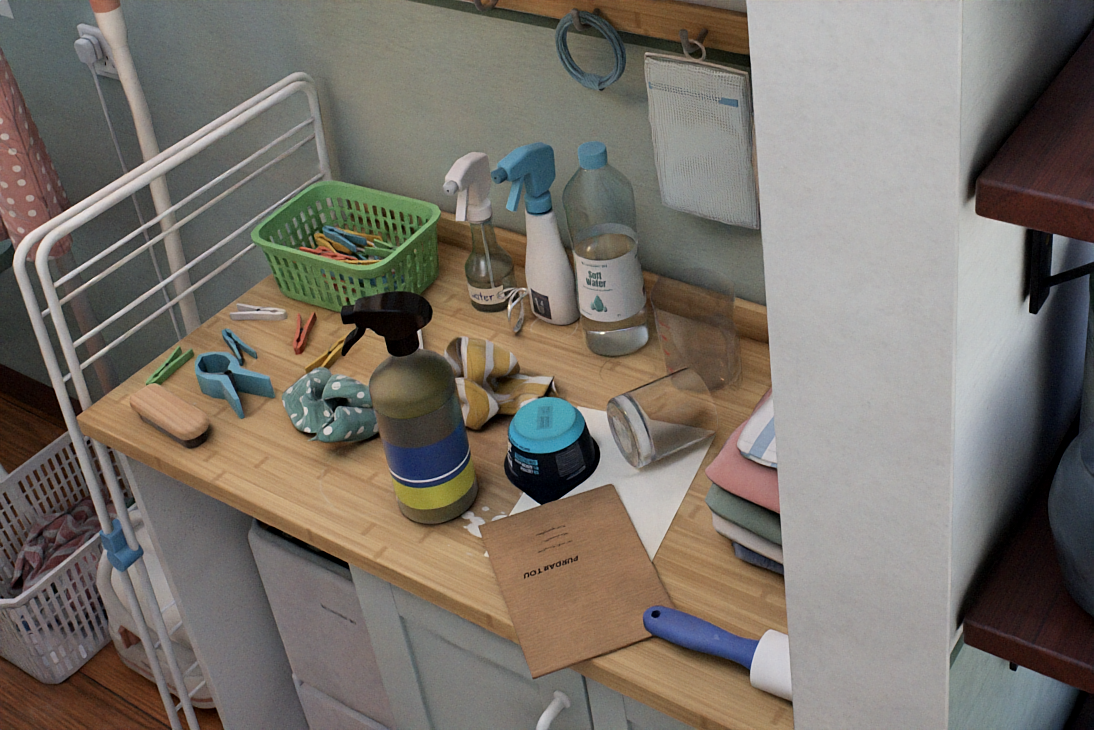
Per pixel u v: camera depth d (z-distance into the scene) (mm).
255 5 1946
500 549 1439
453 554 1445
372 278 1836
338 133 1984
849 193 690
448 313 1804
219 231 2287
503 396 1643
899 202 676
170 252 1878
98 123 2332
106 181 2411
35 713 2336
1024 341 824
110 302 2623
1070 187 651
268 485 1558
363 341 1769
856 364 743
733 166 1538
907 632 825
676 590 1377
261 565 1907
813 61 663
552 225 1698
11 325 2925
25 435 2964
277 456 1598
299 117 2016
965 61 636
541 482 1507
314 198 1922
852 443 773
